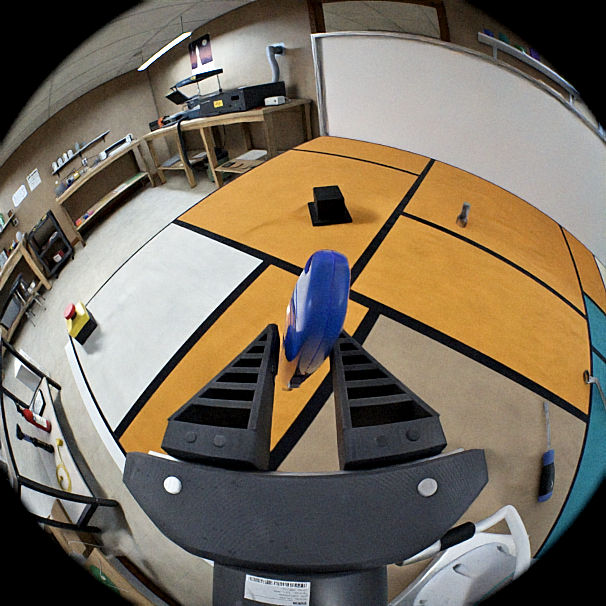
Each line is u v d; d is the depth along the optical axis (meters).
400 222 0.526
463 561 0.108
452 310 0.375
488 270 0.423
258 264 0.476
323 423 0.294
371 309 0.392
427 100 0.611
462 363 0.318
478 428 0.254
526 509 0.135
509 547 0.090
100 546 0.359
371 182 0.655
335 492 0.050
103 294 0.483
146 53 1.182
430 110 0.641
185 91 2.052
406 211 0.554
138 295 0.462
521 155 0.512
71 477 0.558
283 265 0.468
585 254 0.443
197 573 0.498
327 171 0.716
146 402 0.319
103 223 2.624
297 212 0.575
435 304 0.386
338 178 0.679
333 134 0.985
